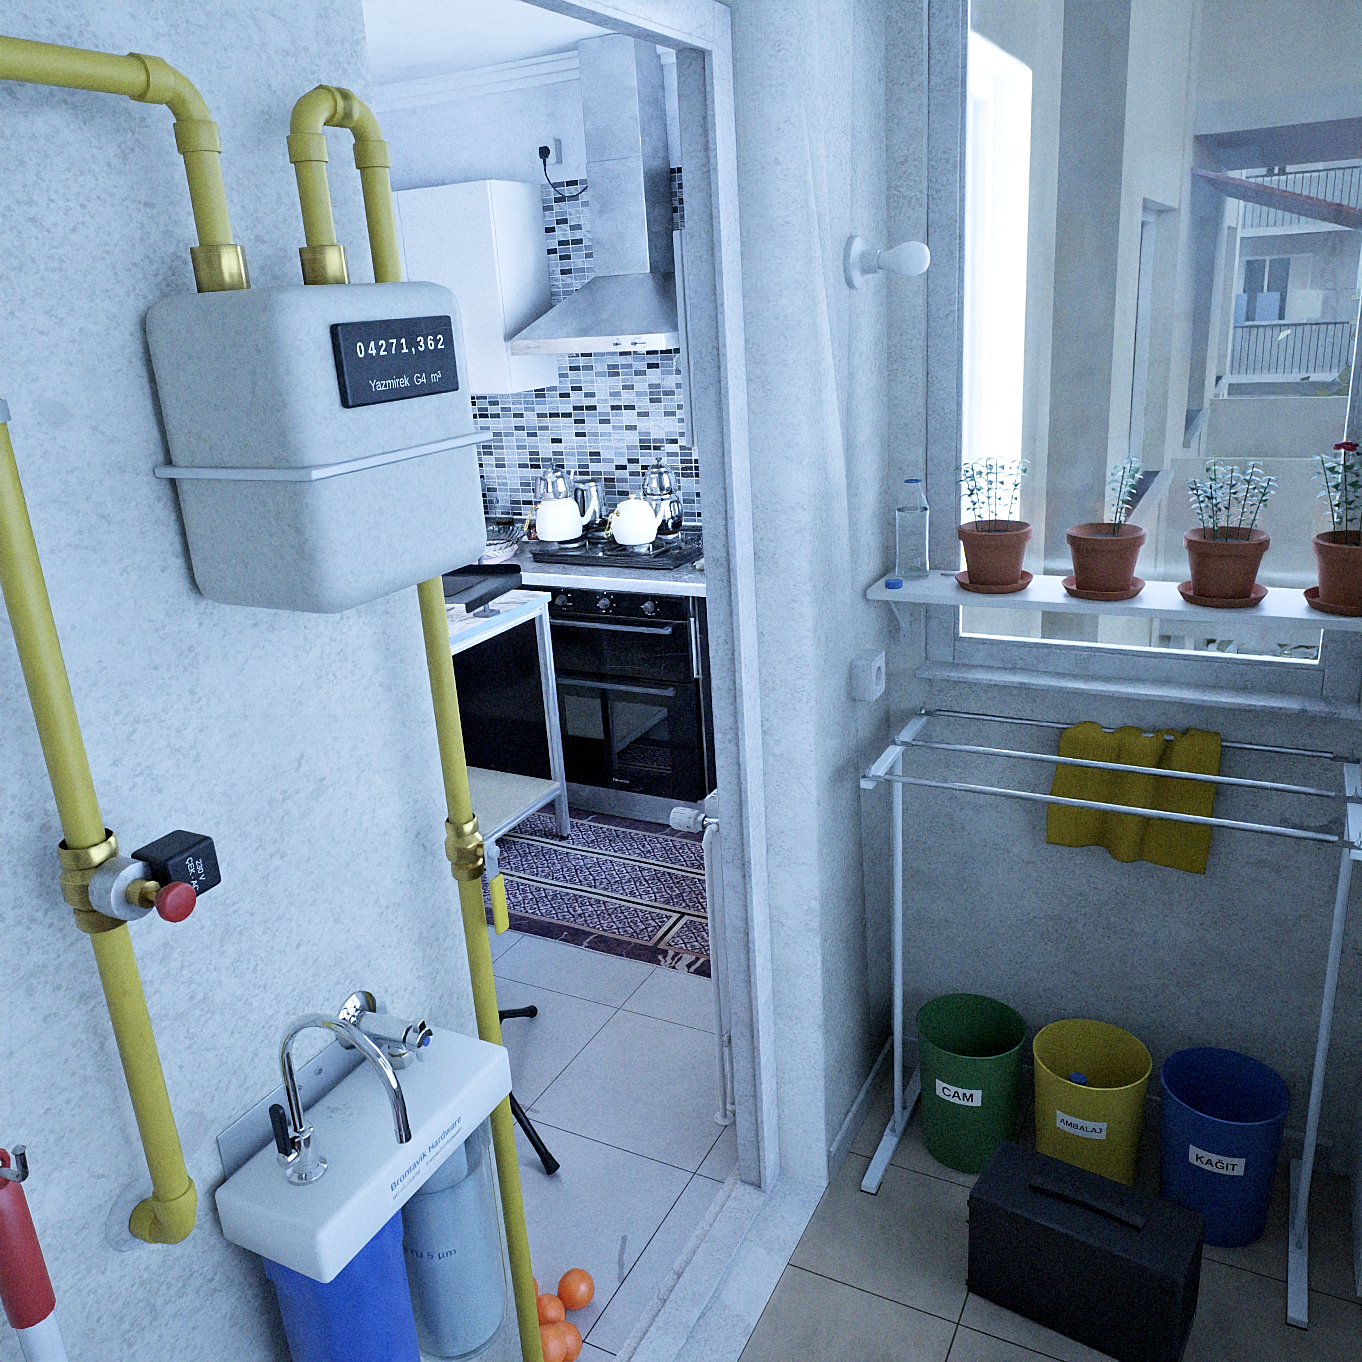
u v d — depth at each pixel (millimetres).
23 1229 691
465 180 4327
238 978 922
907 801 2519
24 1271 695
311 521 762
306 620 952
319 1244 854
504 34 3610
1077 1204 2002
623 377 4270
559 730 3865
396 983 1096
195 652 856
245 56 848
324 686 977
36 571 678
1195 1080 2287
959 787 2014
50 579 750
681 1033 2901
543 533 4072
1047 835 2319
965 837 2480
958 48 2048
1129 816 2207
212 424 772
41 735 702
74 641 769
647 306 3748
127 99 768
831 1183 2386
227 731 890
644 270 3885
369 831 1044
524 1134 2585
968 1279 2100
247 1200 888
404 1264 970
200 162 756
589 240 4165
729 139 1777
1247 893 2235
